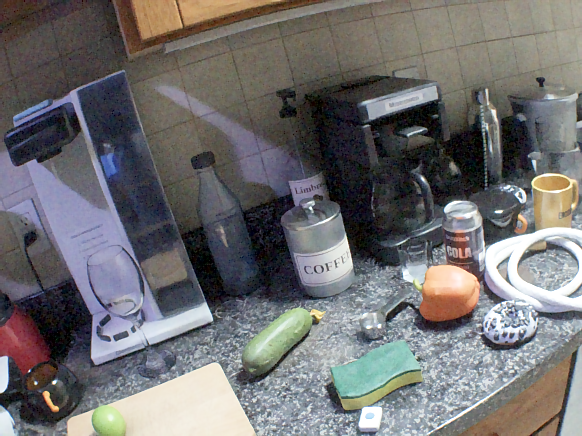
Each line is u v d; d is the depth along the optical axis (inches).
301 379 25.27
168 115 34.95
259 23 25.12
